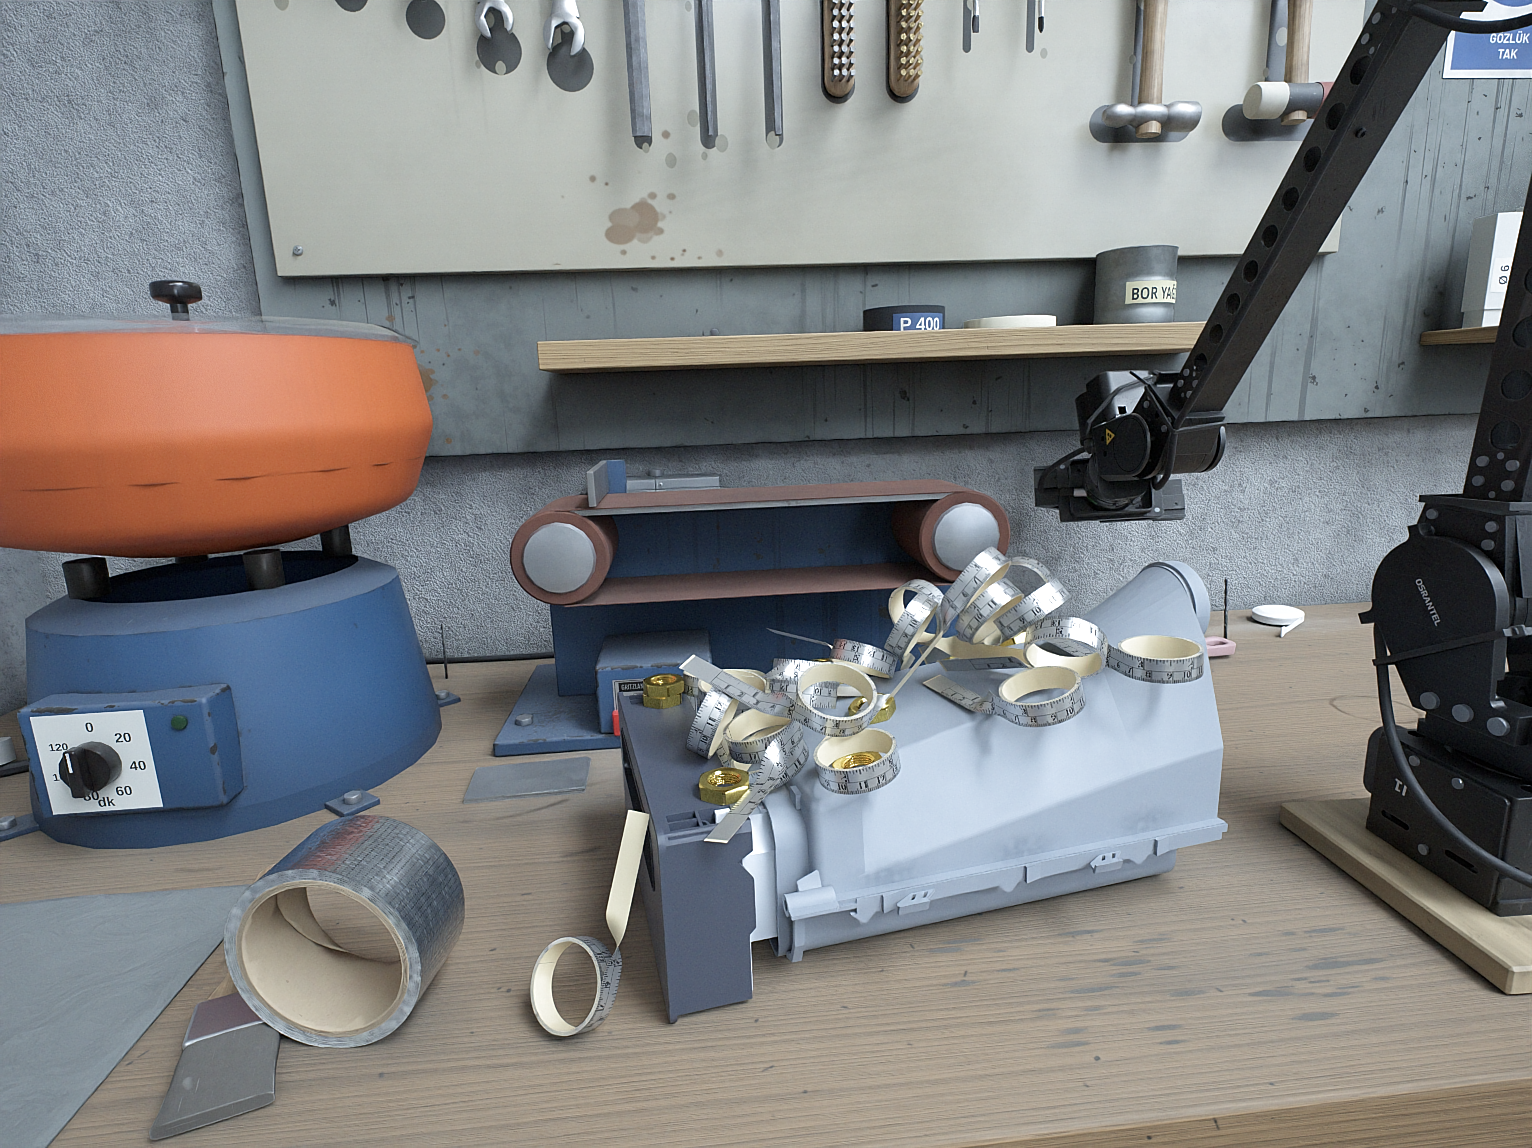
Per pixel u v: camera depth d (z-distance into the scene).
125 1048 0.385
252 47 0.786
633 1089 0.355
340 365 0.577
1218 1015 0.384
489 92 0.813
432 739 0.720
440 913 0.392
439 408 0.887
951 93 0.852
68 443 0.487
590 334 0.885
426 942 0.376
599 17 0.808
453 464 0.936
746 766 0.462
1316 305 0.953
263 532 0.571
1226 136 0.887
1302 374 0.969
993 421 0.946
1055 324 0.856
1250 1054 0.361
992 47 0.847
